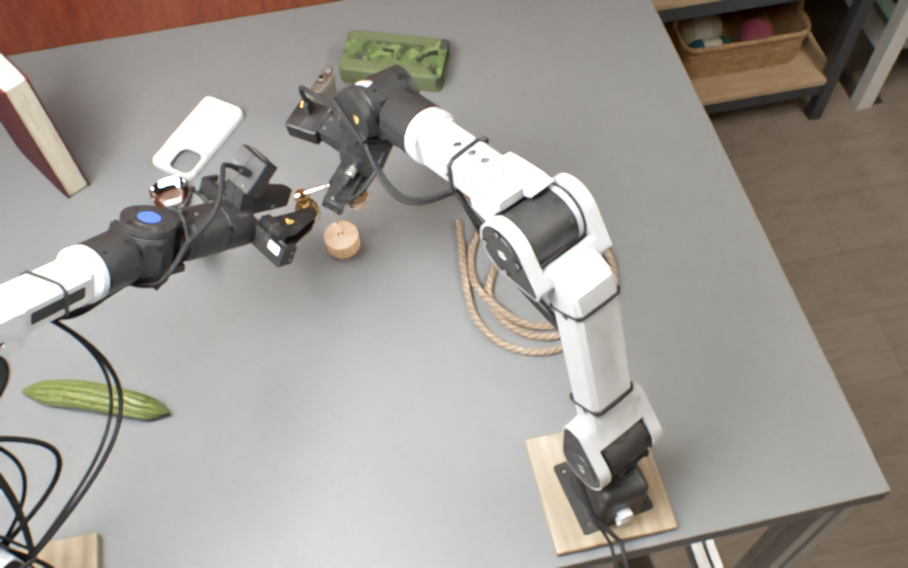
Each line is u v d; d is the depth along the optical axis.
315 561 1.067
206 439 1.150
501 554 1.067
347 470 1.125
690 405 1.161
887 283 2.320
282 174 1.371
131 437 1.153
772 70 2.496
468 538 1.078
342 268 1.281
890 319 2.265
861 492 1.097
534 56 1.489
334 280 1.270
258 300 1.256
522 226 0.802
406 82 0.947
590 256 0.827
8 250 1.308
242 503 1.106
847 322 2.263
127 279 0.912
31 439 0.845
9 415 1.173
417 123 0.893
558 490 1.092
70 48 1.521
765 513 1.086
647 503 1.077
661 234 1.300
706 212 1.319
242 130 1.419
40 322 0.827
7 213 1.343
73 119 1.438
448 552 1.070
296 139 1.407
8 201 1.355
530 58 1.487
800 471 1.112
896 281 2.322
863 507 2.018
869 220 2.423
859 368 2.196
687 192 1.338
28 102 1.204
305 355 1.210
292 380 1.191
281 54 1.504
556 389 1.176
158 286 0.973
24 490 0.896
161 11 1.509
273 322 1.237
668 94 1.440
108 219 1.334
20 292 0.816
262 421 1.161
